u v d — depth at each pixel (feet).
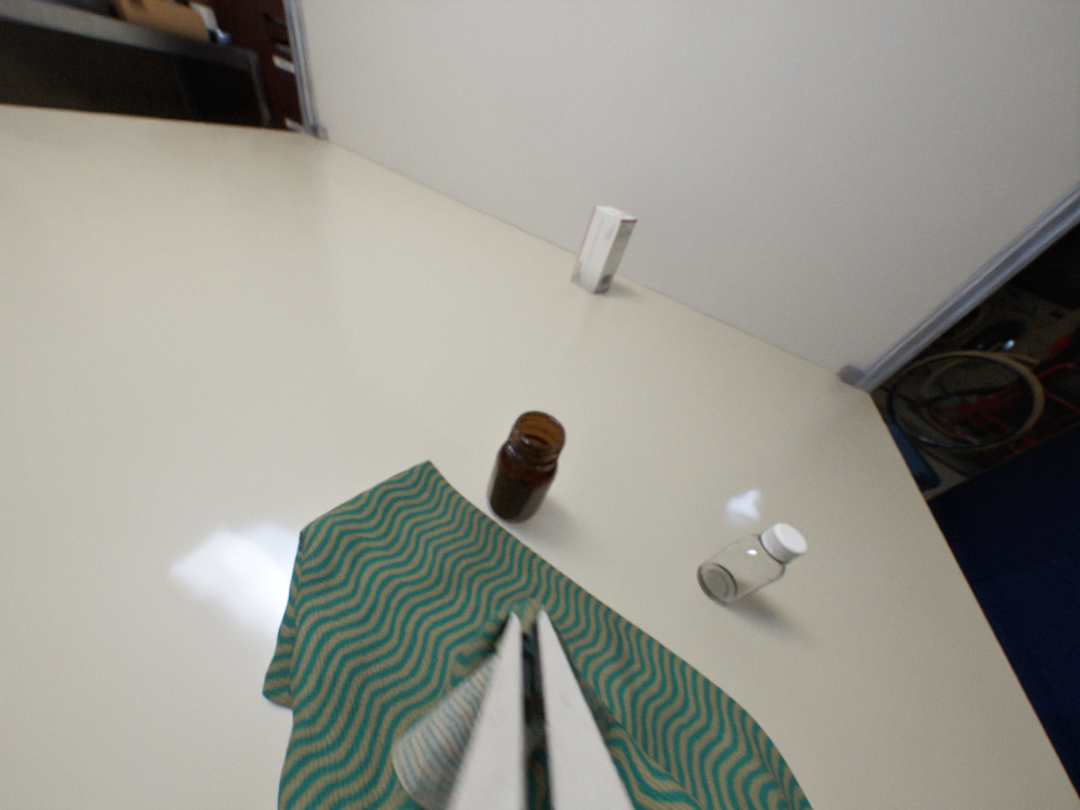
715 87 1.887
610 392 1.457
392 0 2.391
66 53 3.577
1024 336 8.924
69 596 0.587
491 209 2.847
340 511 0.751
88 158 1.738
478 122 2.544
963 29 1.460
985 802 0.725
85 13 2.655
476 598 0.741
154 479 0.753
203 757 0.503
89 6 2.714
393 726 0.568
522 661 0.303
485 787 0.201
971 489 3.783
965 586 1.177
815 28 1.634
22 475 0.694
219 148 2.331
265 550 0.711
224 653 0.587
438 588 0.734
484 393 1.242
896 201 1.798
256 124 4.165
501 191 2.731
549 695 0.259
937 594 1.116
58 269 1.130
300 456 0.881
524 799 0.216
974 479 3.813
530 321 1.724
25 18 2.475
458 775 0.351
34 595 0.577
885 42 1.565
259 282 1.367
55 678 0.520
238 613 0.629
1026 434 6.903
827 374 2.273
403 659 0.634
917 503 1.462
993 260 1.727
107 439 0.787
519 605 0.358
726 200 2.116
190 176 1.898
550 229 2.708
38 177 1.493
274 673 0.566
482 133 2.571
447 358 1.332
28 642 0.538
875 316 2.075
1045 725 2.432
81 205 1.426
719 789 0.620
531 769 0.403
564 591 0.806
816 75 1.705
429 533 0.818
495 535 0.861
